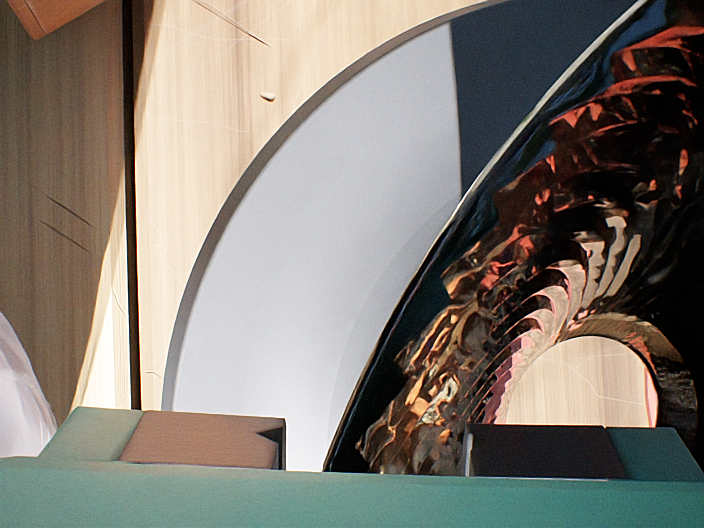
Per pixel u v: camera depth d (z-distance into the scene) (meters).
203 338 0.178
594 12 0.185
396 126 0.180
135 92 0.400
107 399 0.386
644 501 0.070
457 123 0.181
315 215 0.179
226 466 0.110
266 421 0.122
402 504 0.069
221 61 0.398
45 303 0.390
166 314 0.389
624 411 0.382
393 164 0.180
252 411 0.180
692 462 0.113
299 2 0.400
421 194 0.180
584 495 0.071
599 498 0.070
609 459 0.114
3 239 0.393
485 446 0.117
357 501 0.069
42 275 0.391
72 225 0.393
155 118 0.396
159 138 0.395
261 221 0.178
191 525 0.066
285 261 0.179
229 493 0.070
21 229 0.393
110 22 0.401
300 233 0.179
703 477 0.109
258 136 0.395
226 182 0.393
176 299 0.389
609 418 0.382
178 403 0.179
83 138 0.396
